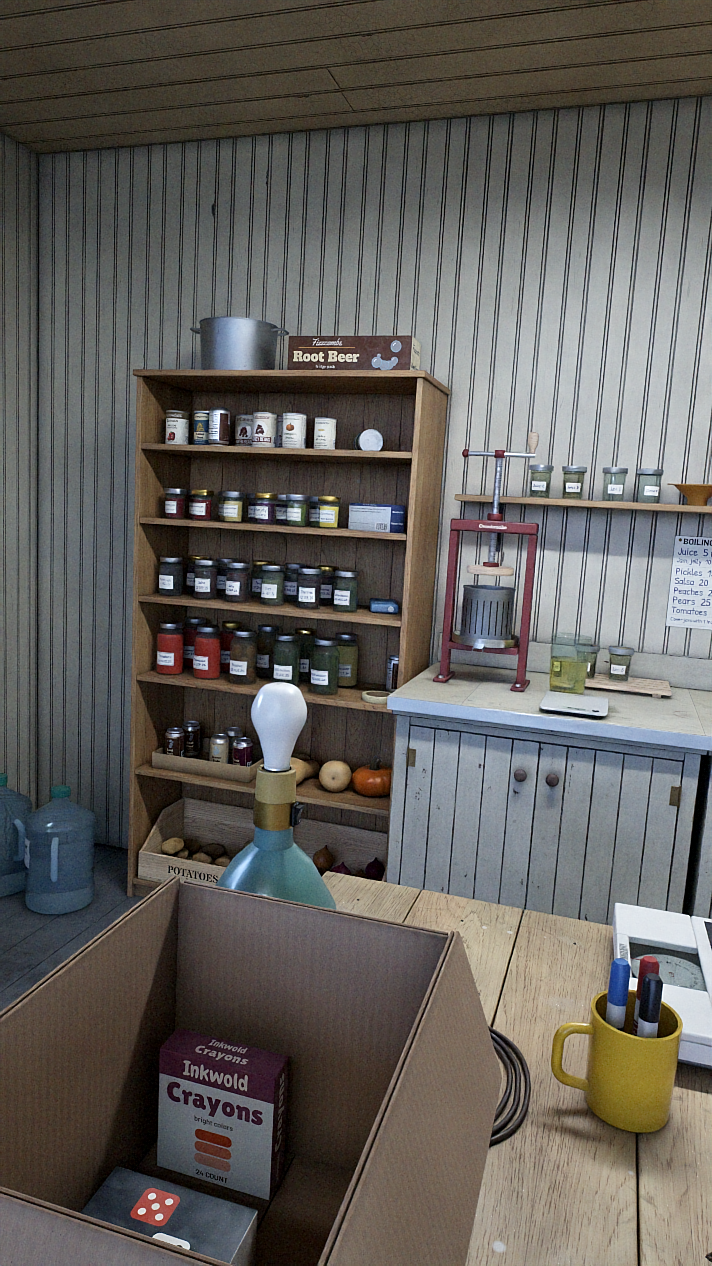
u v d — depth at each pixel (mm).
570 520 2667
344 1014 677
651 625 2629
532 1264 620
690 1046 837
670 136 2452
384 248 2747
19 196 3028
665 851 2113
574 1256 629
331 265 2808
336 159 2761
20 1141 530
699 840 2137
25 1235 374
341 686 2828
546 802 2192
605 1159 727
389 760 2934
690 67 2261
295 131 2781
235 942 699
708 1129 771
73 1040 576
